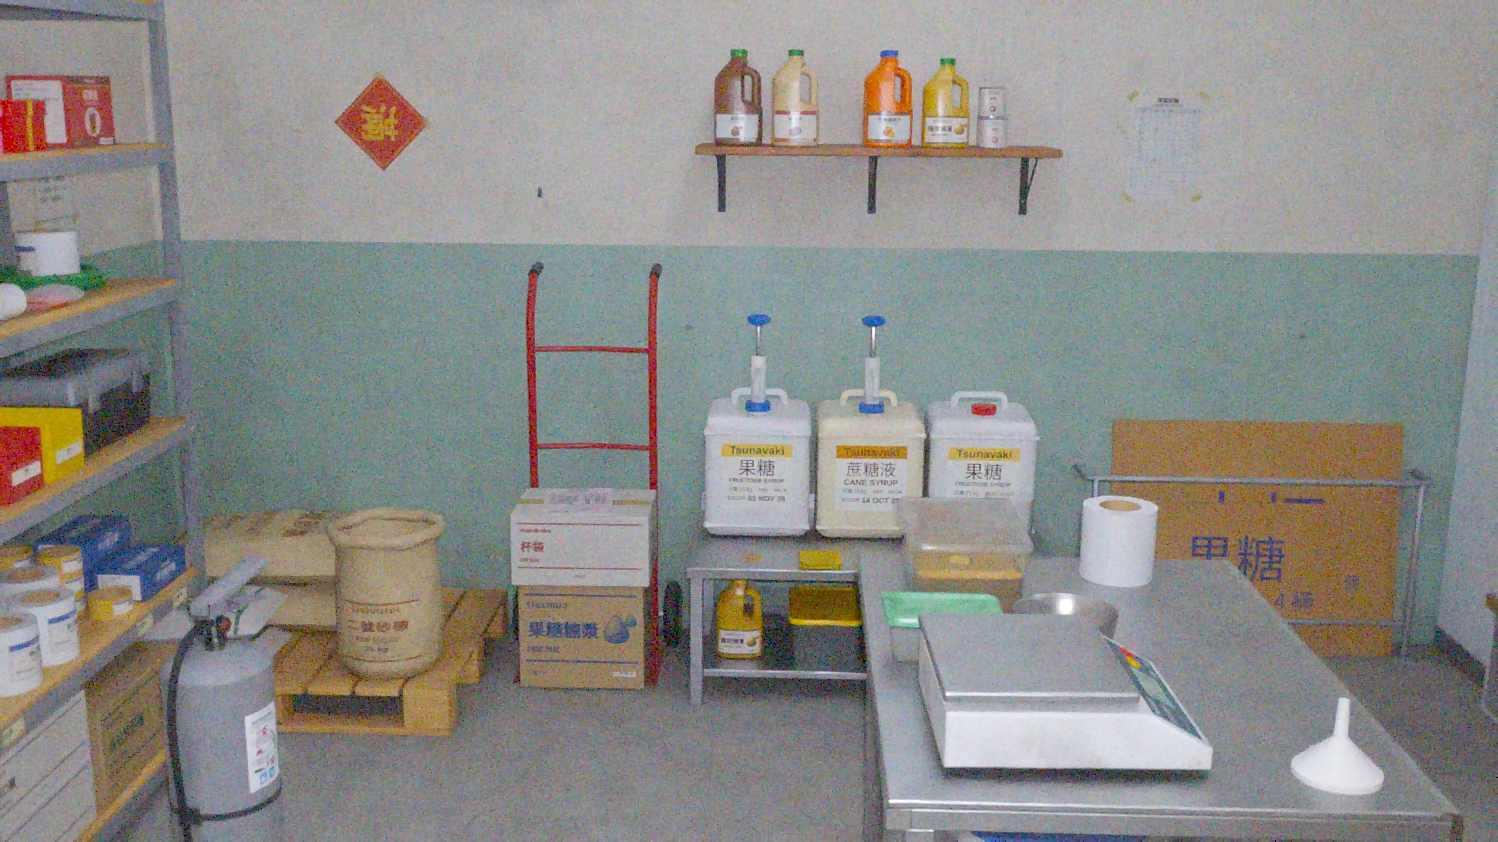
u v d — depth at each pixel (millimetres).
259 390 4543
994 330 4416
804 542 4208
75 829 3118
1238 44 4212
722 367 4472
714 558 4058
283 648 4114
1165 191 4308
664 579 4625
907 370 4452
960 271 4382
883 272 4391
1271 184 4293
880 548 4158
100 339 4110
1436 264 4324
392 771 3668
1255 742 1993
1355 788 1845
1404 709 4086
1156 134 4274
